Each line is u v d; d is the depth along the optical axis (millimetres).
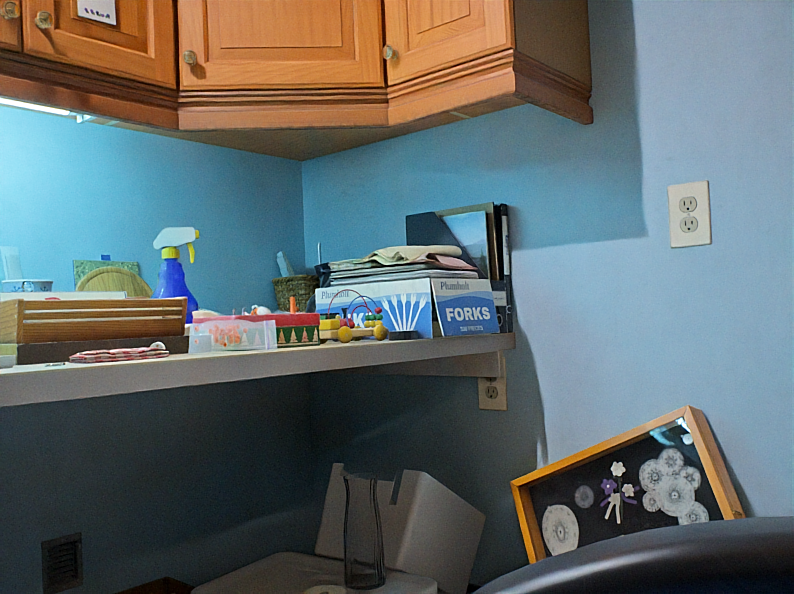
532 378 1618
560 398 1573
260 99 1451
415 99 1433
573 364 1553
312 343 1271
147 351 1028
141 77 1369
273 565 1495
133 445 1666
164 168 1764
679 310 1406
